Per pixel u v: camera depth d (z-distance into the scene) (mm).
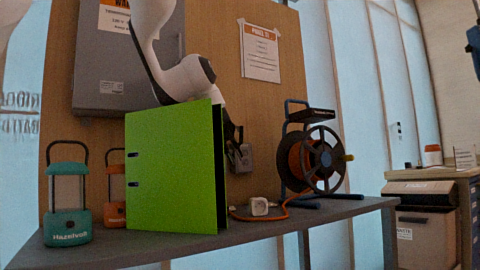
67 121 807
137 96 822
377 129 1897
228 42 1179
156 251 487
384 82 2054
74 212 530
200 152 629
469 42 833
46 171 527
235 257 1156
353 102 1780
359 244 1619
